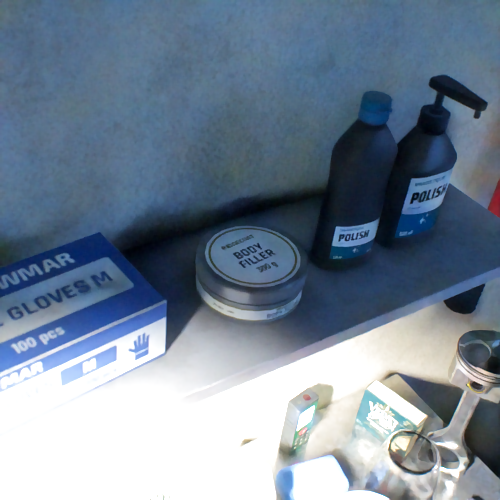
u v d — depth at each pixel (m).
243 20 0.700
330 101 0.833
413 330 1.305
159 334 0.651
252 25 0.709
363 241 0.783
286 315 0.727
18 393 0.572
